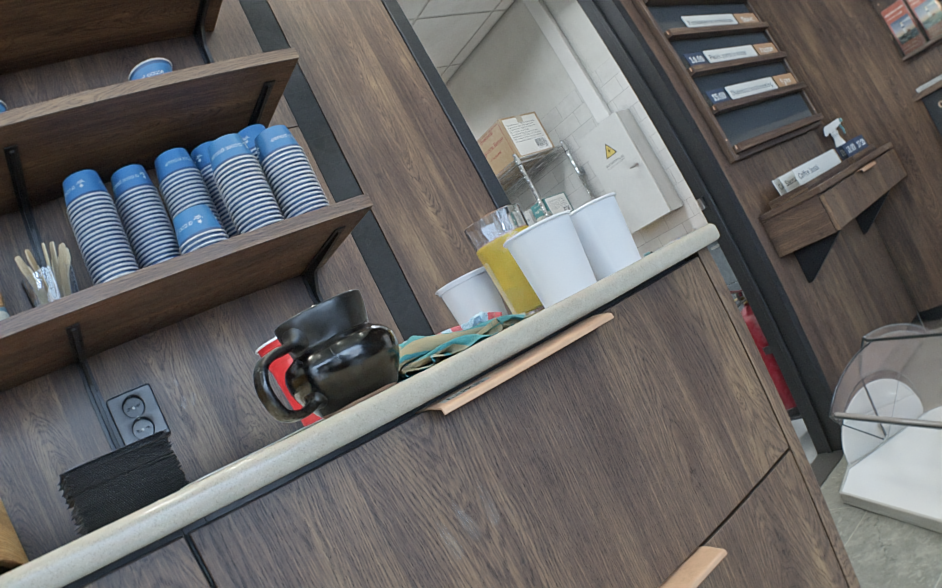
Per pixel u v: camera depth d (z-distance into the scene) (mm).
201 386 1134
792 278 2118
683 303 682
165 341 1127
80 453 999
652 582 551
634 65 2163
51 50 1134
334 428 444
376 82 1534
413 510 474
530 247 649
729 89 2247
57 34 1104
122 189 1025
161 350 1119
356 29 1560
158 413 1065
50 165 995
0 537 606
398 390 476
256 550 413
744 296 2272
